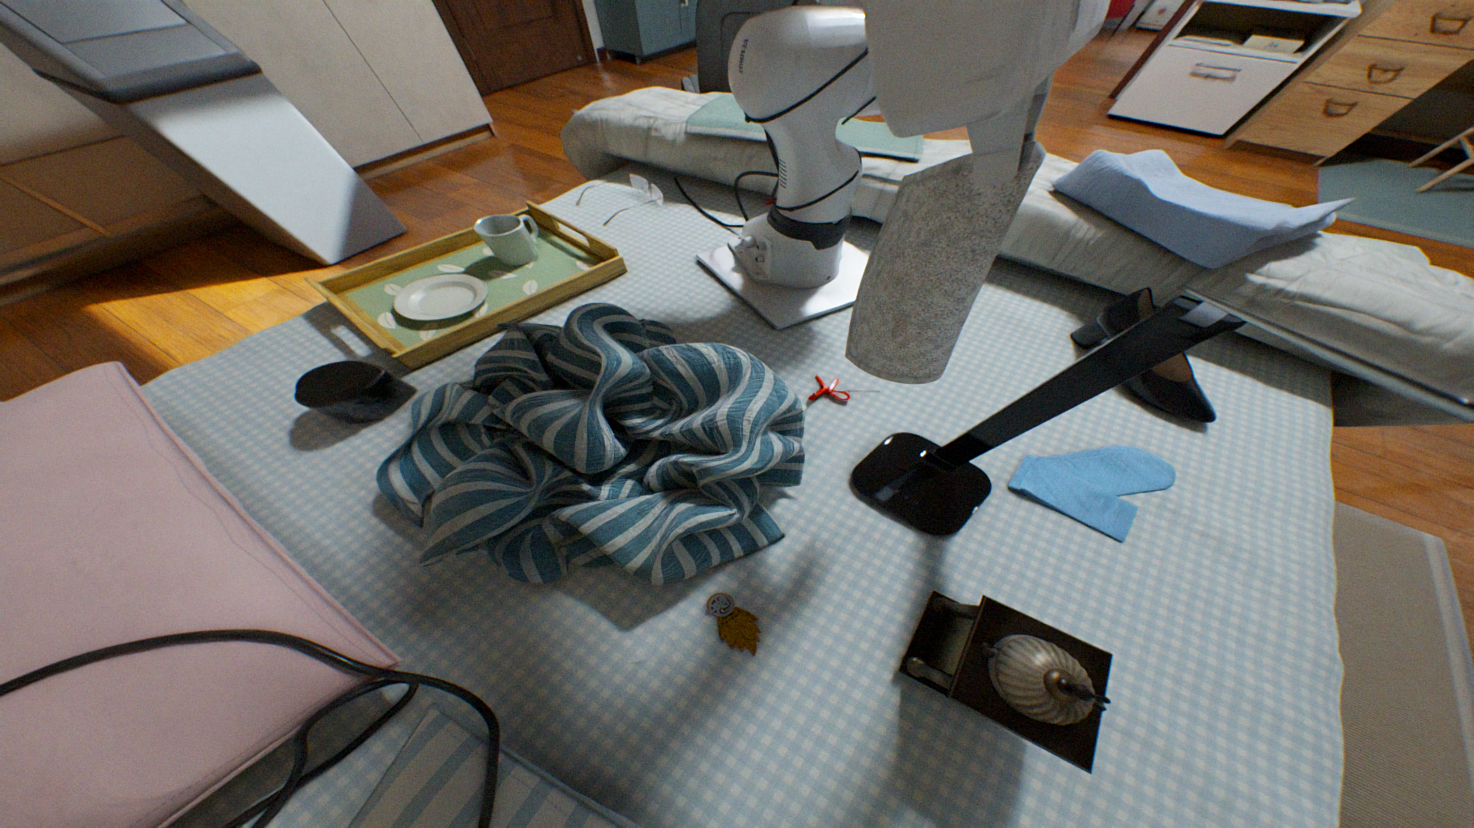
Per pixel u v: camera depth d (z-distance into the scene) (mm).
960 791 348
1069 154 2162
